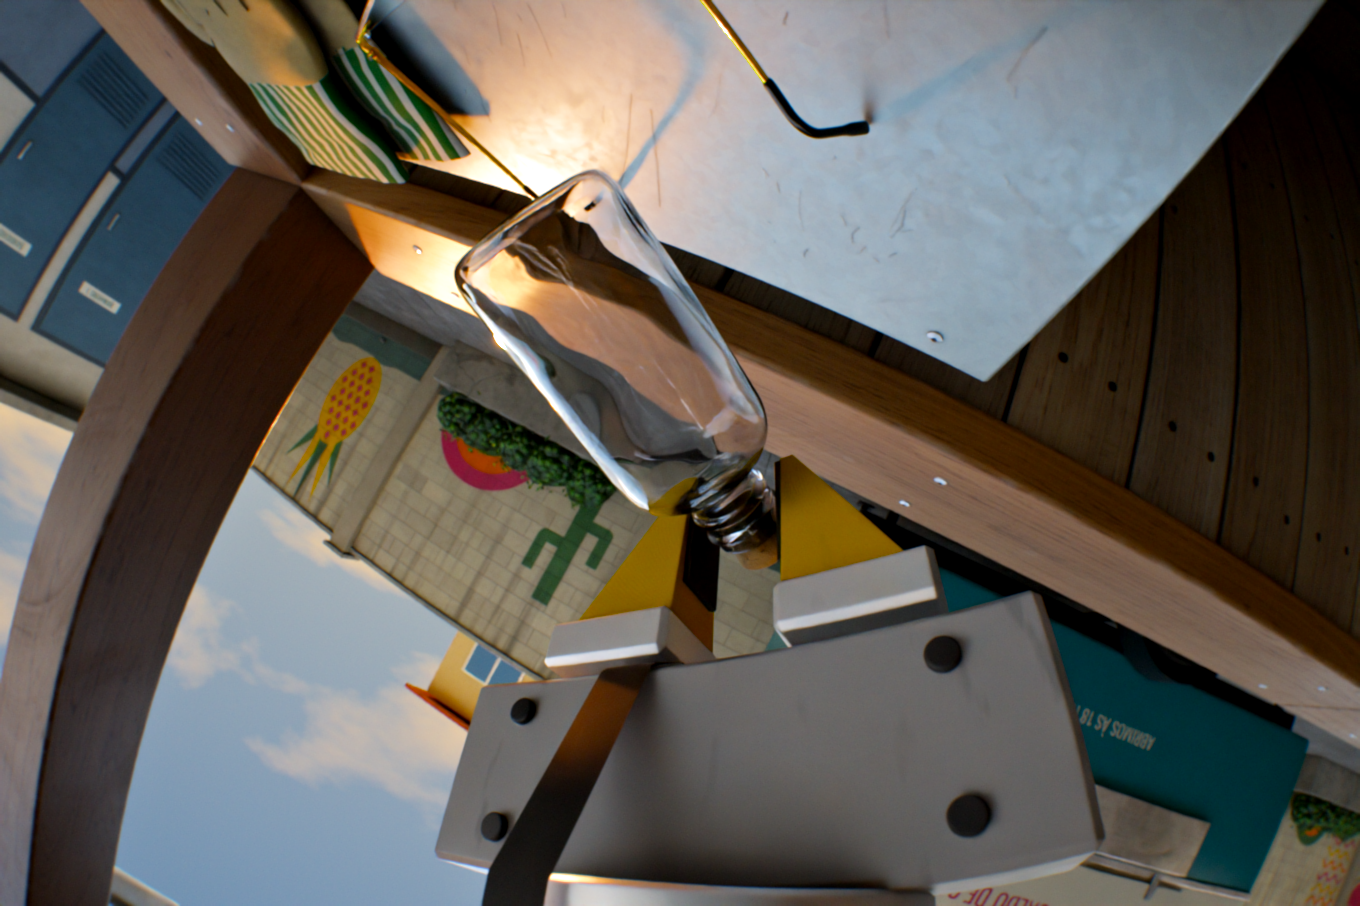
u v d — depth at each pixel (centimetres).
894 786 6.9
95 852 32.3
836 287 24.3
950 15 10.6
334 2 17.1
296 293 45.1
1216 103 8.0
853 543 11.2
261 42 18.3
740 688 9.3
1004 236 16.4
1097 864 174.2
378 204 37.1
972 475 29.8
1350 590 24.6
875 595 9.7
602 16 15.6
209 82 26.6
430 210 36.3
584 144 23.0
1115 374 31.3
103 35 187.5
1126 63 8.9
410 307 556.6
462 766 10.6
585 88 19.4
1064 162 12.6
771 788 7.7
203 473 42.3
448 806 10.0
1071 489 27.7
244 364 42.7
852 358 30.8
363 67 20.8
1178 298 32.6
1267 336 31.0
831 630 10.1
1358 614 23.9
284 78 20.7
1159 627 34.6
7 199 179.4
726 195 22.1
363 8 18.6
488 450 582.2
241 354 41.9
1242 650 28.8
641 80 17.9
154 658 41.0
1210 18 6.5
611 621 12.3
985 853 5.6
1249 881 146.7
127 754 38.0
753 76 15.6
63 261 245.9
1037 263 16.5
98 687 33.9
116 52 204.2
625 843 8.0
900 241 19.5
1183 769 179.8
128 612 36.9
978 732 6.9
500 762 10.3
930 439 29.2
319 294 47.8
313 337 49.5
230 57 20.0
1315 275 32.3
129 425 35.0
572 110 21.0
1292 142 37.4
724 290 34.7
